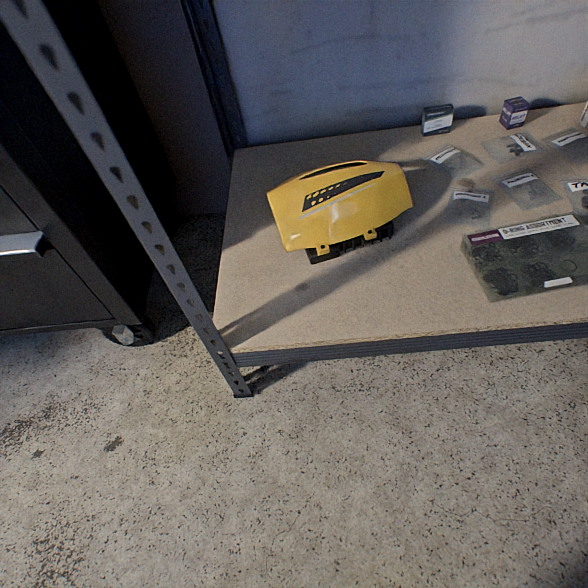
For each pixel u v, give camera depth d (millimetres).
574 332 697
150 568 694
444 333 691
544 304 687
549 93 1015
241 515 725
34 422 889
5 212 609
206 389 883
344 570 657
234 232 892
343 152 1017
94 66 766
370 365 868
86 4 762
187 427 837
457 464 729
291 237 791
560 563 630
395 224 844
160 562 698
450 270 755
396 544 669
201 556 695
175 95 967
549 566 629
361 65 952
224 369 766
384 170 812
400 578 642
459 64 955
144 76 933
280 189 814
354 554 668
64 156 649
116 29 862
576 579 617
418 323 696
